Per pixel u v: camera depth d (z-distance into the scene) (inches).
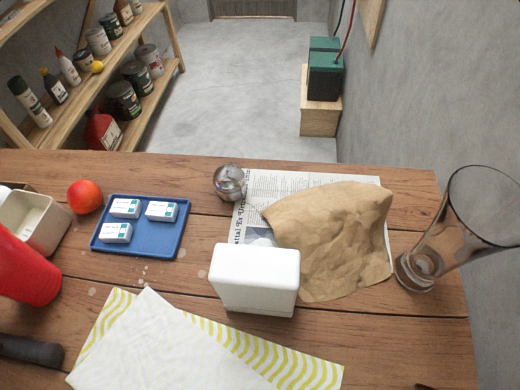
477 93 14.82
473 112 15.24
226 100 78.12
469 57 15.48
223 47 94.65
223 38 98.35
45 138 41.16
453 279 14.34
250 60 89.03
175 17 101.47
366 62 41.52
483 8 13.50
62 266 15.82
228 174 16.21
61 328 13.82
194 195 18.21
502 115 12.69
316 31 98.44
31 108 39.25
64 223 16.79
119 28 56.92
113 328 13.70
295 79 82.12
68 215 17.11
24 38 41.82
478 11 14.06
